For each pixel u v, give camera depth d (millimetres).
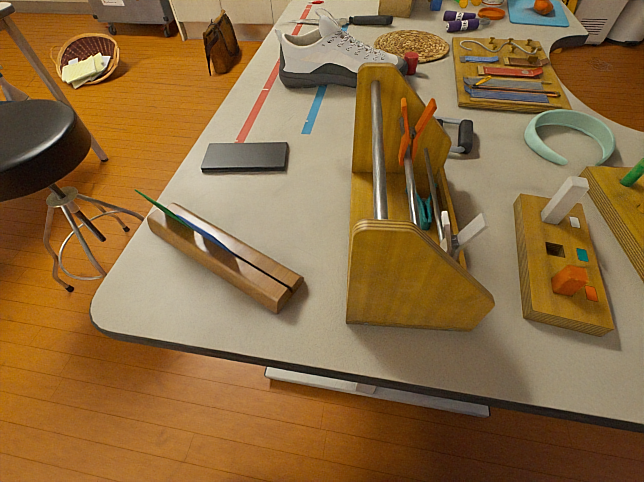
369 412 992
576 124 603
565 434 941
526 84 685
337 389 991
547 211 439
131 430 983
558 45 876
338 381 996
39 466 933
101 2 2689
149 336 387
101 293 425
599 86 2122
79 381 1076
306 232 478
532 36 875
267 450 940
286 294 393
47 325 1203
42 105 885
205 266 440
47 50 2770
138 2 2639
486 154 575
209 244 432
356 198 502
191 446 952
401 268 279
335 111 677
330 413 994
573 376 345
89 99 2229
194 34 2794
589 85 2134
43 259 1393
